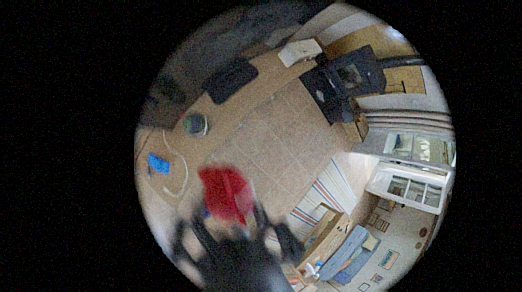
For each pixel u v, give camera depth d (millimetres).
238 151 1010
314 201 1610
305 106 1307
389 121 1350
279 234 133
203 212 118
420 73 549
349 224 1504
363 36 741
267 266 69
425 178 1467
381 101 1376
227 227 634
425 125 866
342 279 1973
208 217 561
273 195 1263
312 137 1423
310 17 247
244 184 153
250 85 511
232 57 283
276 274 52
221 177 122
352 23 654
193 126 232
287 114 1208
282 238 117
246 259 69
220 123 473
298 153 1352
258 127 1074
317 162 1525
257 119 1056
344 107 1259
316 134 1451
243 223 134
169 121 240
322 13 456
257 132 1077
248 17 124
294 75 625
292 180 1364
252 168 1103
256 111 1037
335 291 1872
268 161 1179
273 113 1128
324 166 1606
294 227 1500
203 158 451
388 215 2826
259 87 537
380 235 2562
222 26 106
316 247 1186
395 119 1244
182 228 72
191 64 147
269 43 361
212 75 289
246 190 151
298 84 1213
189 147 405
